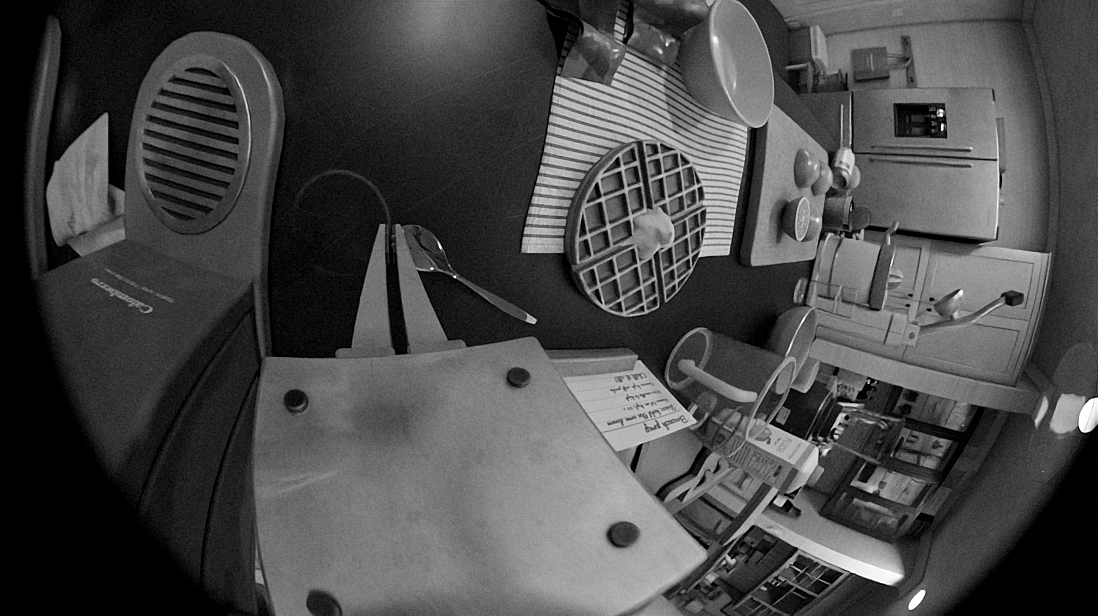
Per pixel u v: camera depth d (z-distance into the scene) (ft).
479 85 0.736
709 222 1.257
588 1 0.783
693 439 1.457
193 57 0.273
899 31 5.829
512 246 0.812
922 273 3.903
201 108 0.306
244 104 0.370
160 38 0.226
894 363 3.772
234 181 0.369
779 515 4.269
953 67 4.417
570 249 0.858
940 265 3.597
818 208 1.934
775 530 3.898
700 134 1.190
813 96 6.314
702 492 1.768
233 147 0.363
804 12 7.483
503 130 0.779
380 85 0.607
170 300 0.182
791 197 1.598
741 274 1.463
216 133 0.341
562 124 0.862
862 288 1.786
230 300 0.301
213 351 0.211
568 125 0.873
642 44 0.947
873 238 5.025
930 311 3.476
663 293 1.059
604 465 0.174
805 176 1.567
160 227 0.249
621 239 0.944
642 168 0.974
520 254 0.825
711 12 0.887
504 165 0.787
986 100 2.688
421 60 0.652
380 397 0.176
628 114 0.987
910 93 4.255
